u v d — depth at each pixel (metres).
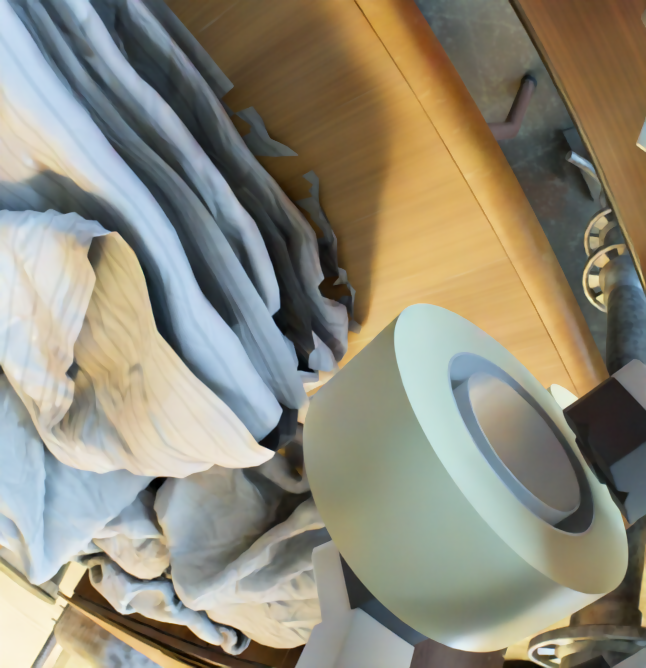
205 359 0.212
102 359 0.256
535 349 0.269
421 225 0.249
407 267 0.265
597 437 0.076
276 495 0.381
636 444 0.070
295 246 0.256
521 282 0.249
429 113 0.218
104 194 0.200
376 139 0.232
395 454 0.064
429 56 0.209
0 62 0.176
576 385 0.275
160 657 0.957
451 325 0.095
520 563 0.057
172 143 0.218
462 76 0.975
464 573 0.059
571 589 0.058
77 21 0.196
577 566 0.063
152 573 0.412
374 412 0.069
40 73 0.183
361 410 0.071
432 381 0.074
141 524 0.370
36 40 0.196
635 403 0.076
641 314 0.591
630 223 0.246
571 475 0.086
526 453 0.095
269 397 0.225
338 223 0.263
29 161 0.207
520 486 0.070
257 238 0.237
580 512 0.083
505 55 0.926
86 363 0.269
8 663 2.630
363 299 0.286
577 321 0.262
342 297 0.290
